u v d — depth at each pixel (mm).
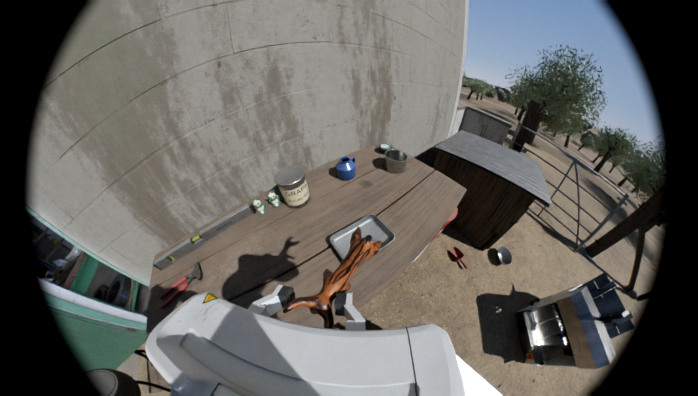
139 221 263
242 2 181
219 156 453
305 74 490
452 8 558
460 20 688
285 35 343
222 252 411
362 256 124
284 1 246
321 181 678
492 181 830
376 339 61
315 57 463
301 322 277
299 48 406
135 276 253
